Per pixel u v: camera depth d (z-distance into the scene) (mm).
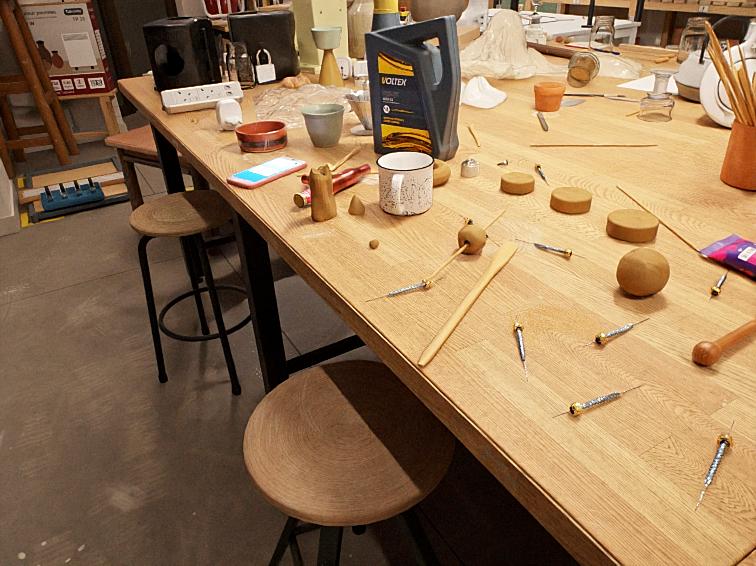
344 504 729
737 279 689
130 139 2524
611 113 1353
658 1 3176
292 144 1243
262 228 913
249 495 1414
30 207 3031
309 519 732
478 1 3152
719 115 1197
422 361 568
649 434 482
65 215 3019
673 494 429
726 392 522
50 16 3544
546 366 564
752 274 682
